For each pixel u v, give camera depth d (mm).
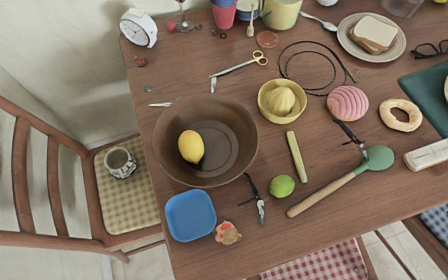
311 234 618
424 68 816
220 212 641
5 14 783
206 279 581
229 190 663
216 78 808
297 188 664
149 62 836
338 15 915
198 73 816
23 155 726
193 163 687
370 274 856
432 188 661
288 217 635
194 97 698
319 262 854
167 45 865
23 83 1003
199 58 841
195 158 650
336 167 686
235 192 661
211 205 609
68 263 952
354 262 853
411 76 802
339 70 816
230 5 807
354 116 711
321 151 705
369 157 680
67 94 1117
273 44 853
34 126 802
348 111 705
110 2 850
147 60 840
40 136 1025
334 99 721
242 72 816
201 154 656
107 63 1047
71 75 1041
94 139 1445
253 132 660
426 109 753
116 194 952
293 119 727
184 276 584
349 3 939
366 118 745
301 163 677
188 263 595
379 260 1279
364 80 799
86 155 1026
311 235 617
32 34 858
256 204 648
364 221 629
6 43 856
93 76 1080
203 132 725
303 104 736
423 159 663
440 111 749
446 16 908
